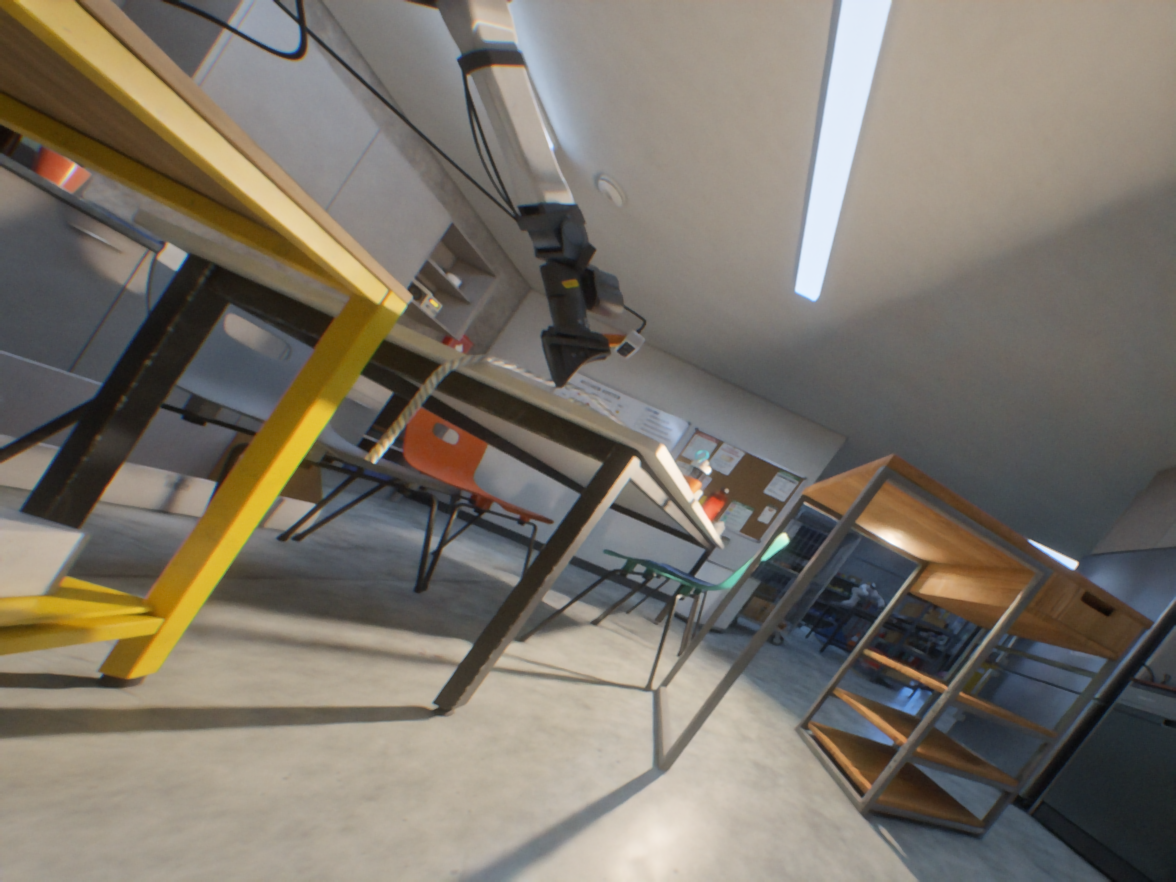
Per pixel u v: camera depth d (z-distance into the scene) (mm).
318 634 806
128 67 255
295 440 493
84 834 350
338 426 2193
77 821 357
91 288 1319
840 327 2255
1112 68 999
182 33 1367
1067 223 1349
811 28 1147
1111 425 2139
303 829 429
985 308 1776
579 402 658
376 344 505
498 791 595
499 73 468
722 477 3475
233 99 1469
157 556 844
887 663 1311
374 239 2040
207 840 384
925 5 1023
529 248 2732
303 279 2121
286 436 486
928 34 1068
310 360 476
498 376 626
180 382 795
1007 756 1882
